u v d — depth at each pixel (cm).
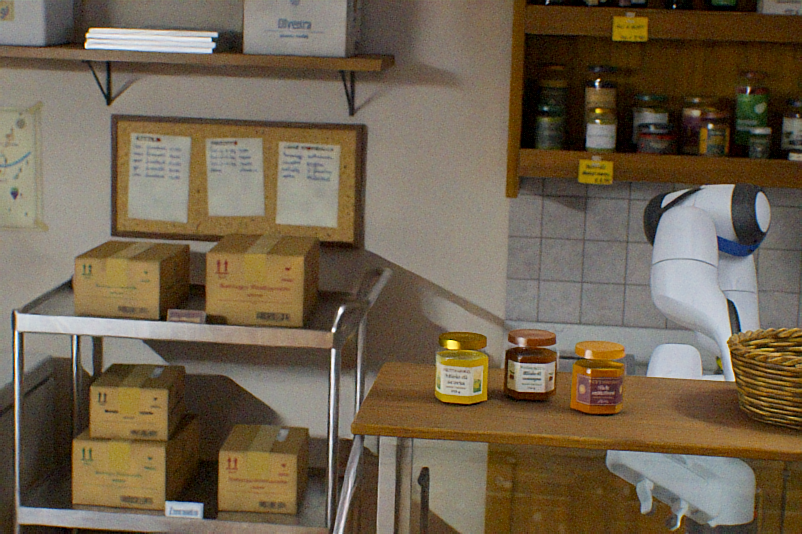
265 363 436.5
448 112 420.9
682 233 288.1
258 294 391.0
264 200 428.1
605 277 422.3
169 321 387.3
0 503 399.3
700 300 284.2
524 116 414.4
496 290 426.7
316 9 396.9
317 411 437.0
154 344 439.1
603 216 419.9
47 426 431.9
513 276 424.8
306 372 435.7
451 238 425.9
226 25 423.7
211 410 440.2
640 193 418.0
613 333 422.9
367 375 434.0
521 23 390.7
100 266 395.3
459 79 419.3
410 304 429.8
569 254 422.4
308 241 409.1
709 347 303.3
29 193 436.1
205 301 417.7
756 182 390.5
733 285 301.4
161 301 396.1
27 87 432.0
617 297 422.7
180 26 425.1
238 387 438.4
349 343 433.2
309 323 396.2
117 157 430.6
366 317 423.0
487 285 426.8
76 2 427.1
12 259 439.7
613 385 213.8
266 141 425.6
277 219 428.4
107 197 434.2
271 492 400.5
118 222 433.3
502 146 420.8
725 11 389.8
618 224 419.8
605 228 420.3
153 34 401.4
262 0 398.4
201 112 428.0
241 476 400.3
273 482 400.1
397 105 422.1
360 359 423.9
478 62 418.2
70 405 444.3
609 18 388.3
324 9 396.6
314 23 397.5
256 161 426.7
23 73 431.5
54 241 437.7
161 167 429.7
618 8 388.0
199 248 433.6
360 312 407.8
